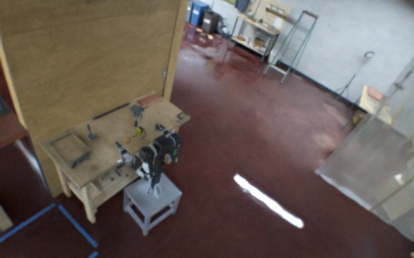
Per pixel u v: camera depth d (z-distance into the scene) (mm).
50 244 2175
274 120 4862
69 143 2035
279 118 4970
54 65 1669
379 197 3896
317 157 4361
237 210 3075
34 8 1311
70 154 1959
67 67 1774
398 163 5073
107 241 2370
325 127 5240
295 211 3316
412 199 3356
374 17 5262
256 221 3032
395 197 3625
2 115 1803
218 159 3639
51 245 2172
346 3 5477
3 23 1203
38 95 1696
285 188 3583
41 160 2077
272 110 5126
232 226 2891
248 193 3324
